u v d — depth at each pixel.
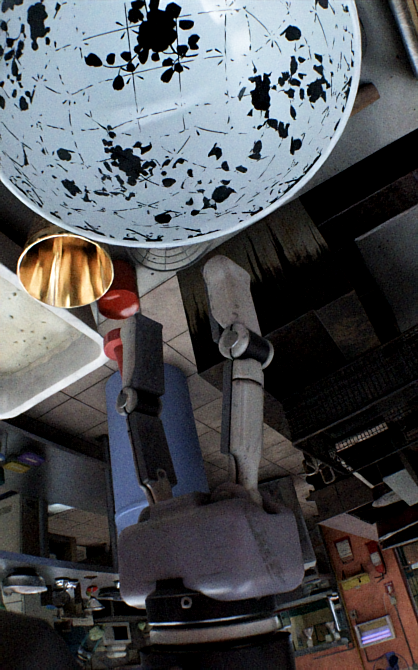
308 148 0.364
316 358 0.698
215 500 0.123
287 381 0.734
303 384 0.753
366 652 4.323
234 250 0.650
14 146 0.327
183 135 0.429
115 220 0.392
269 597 0.113
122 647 4.304
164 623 0.105
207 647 0.099
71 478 2.678
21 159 0.334
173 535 0.119
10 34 0.282
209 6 0.342
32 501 2.839
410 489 0.984
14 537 2.615
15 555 1.706
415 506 2.105
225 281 0.158
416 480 1.054
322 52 0.318
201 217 0.408
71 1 0.308
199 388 2.539
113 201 0.402
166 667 0.085
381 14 0.381
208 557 0.108
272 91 0.384
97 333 0.542
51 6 0.299
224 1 0.336
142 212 0.408
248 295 0.161
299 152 0.373
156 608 0.110
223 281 0.158
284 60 0.358
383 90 0.454
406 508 2.132
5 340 0.598
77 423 2.590
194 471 1.940
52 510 3.234
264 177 0.397
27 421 2.477
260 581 0.102
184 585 0.110
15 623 0.053
